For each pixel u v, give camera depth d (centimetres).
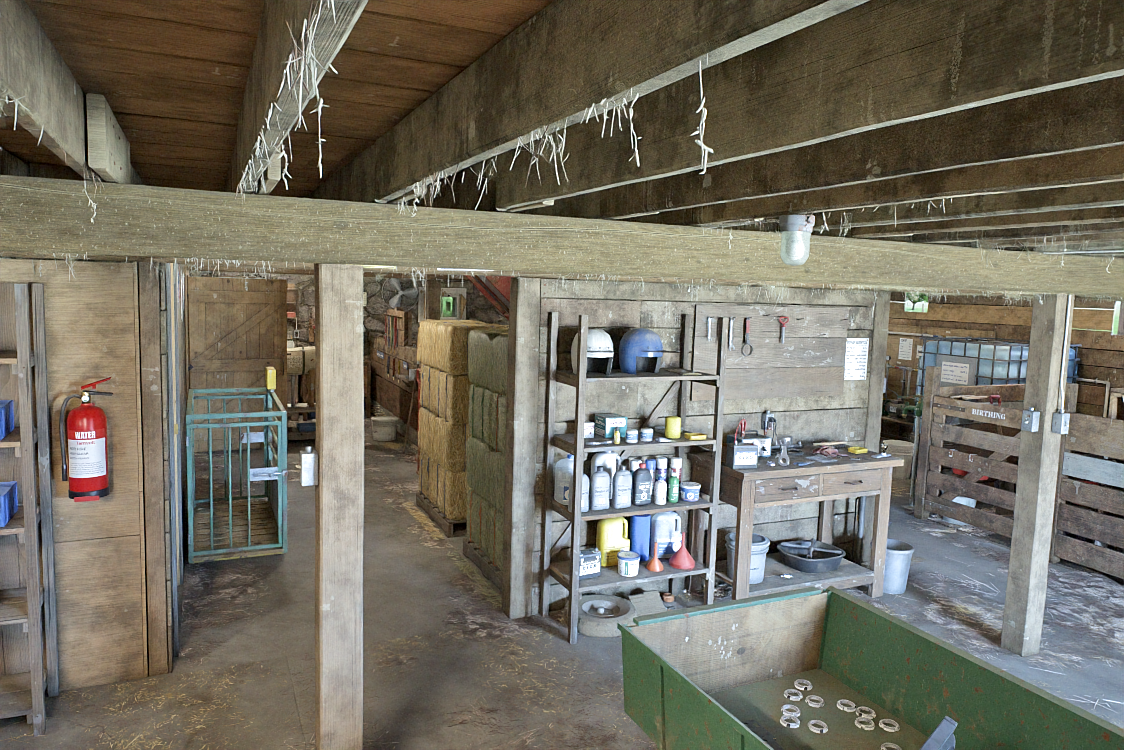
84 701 334.4
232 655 379.4
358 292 241.5
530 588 433.6
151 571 352.2
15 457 324.4
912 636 246.7
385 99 192.4
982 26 97.8
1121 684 378.8
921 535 608.6
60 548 336.0
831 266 320.9
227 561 505.2
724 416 478.0
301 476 244.6
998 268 363.7
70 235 208.3
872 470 466.2
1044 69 90.7
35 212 204.5
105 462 328.2
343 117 215.8
